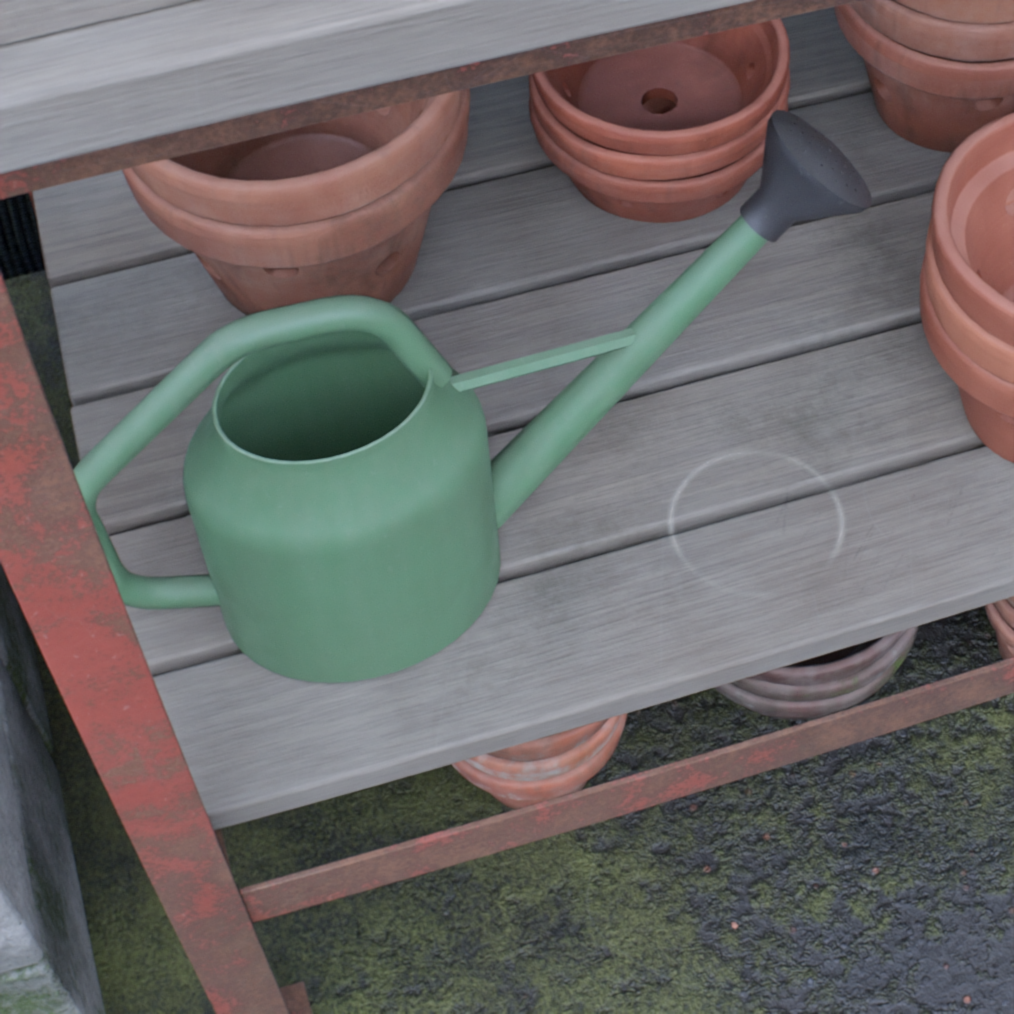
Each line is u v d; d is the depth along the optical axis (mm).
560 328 1303
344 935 1313
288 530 1023
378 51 628
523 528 1205
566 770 1291
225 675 1135
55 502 777
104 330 1293
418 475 1038
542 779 1290
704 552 1197
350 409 1152
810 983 1299
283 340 982
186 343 1288
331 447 1173
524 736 1130
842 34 1486
